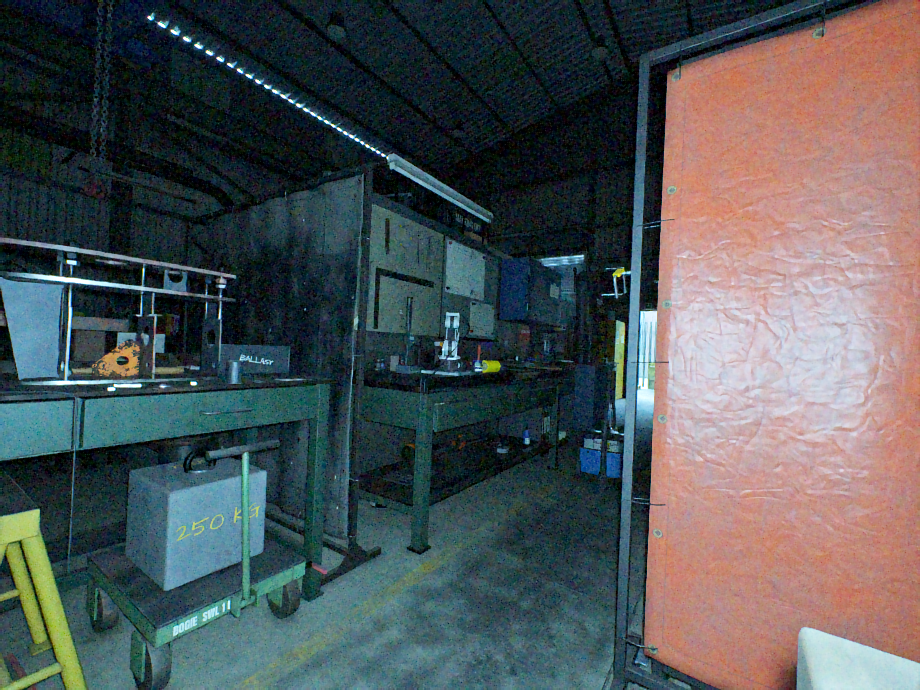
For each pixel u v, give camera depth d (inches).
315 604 60.03
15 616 54.73
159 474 53.46
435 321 121.92
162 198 293.00
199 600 46.31
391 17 305.24
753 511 36.49
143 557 50.94
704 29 316.62
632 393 41.85
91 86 259.54
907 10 31.40
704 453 38.49
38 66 233.28
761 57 36.92
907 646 30.75
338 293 75.59
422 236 115.59
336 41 287.78
